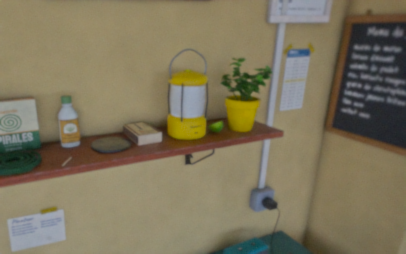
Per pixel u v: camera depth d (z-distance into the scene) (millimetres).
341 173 1201
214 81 969
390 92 995
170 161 999
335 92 1159
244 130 882
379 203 1086
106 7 777
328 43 1104
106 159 709
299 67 1085
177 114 815
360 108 1090
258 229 1276
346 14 1094
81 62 795
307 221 1385
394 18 949
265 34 988
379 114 1035
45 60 760
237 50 966
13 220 855
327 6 1029
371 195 1107
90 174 904
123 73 847
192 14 871
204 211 1127
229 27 930
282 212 1302
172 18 852
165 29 854
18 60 737
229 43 947
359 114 1096
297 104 1138
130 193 978
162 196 1031
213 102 992
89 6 761
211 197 1118
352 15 1078
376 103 1039
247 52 983
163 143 802
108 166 705
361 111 1088
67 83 798
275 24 991
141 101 894
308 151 1245
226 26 925
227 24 924
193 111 802
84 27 772
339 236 1249
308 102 1158
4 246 870
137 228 1032
